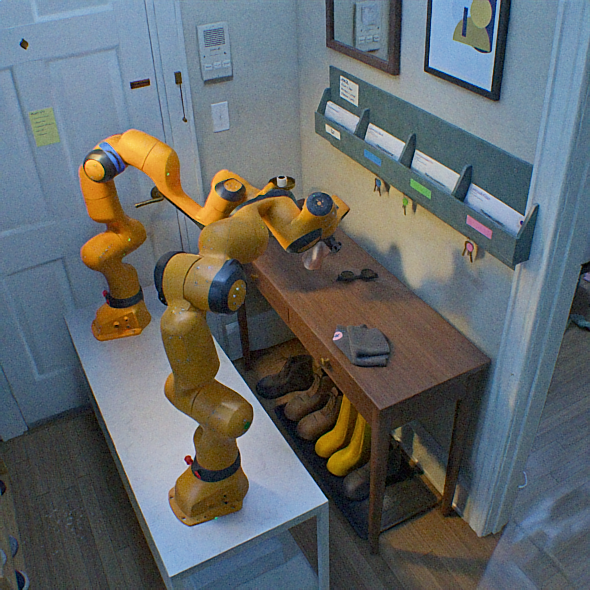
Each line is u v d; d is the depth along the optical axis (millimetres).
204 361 1379
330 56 2244
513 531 2279
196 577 1917
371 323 2036
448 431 2289
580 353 3058
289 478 1747
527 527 2289
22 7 1921
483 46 1528
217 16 2240
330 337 1987
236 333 3038
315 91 2428
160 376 2101
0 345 2496
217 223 1378
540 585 2096
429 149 1870
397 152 2002
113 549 2277
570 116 1354
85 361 2172
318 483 2501
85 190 1996
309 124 2561
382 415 1792
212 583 1912
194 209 1955
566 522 2295
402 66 1881
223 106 2429
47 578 2178
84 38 2064
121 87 2222
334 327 2026
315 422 2646
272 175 2704
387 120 2024
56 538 2315
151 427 1916
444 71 1692
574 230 1519
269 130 2585
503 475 2067
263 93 2486
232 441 1571
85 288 2554
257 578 2015
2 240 2284
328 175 2547
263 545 2004
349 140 2152
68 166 2266
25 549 2275
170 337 1323
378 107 2047
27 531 2340
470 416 2036
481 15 1498
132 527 2354
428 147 1872
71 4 1995
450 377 1821
